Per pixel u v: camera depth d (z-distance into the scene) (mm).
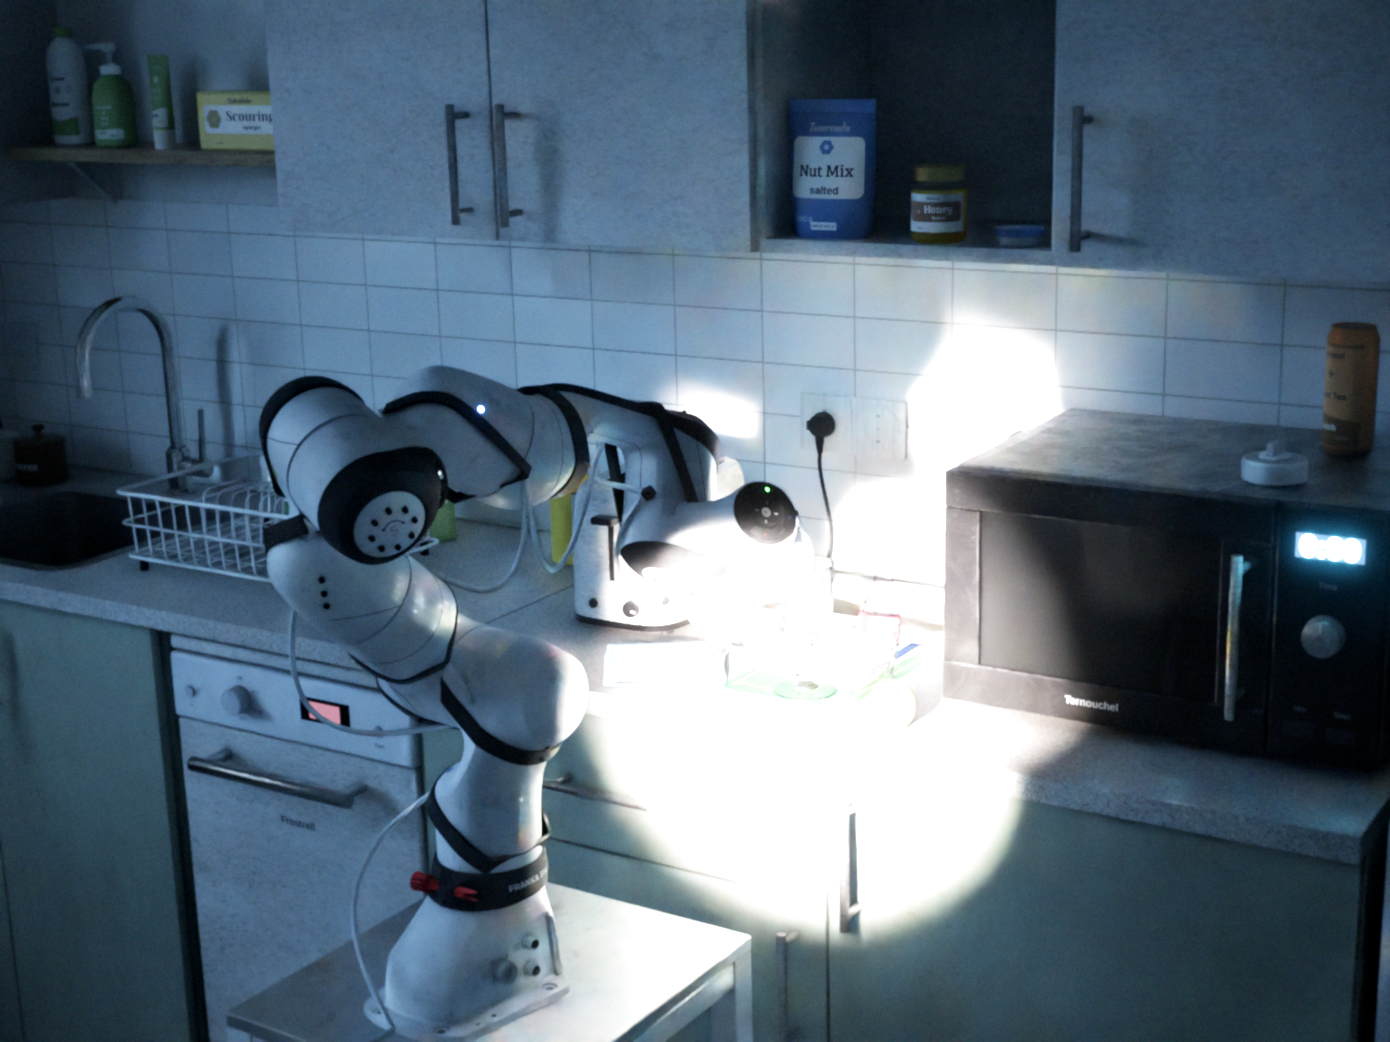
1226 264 2160
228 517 3273
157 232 3459
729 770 2327
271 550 1826
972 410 2707
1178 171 2165
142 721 2867
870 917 2268
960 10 2586
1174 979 2081
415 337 3202
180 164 3183
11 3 3395
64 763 2984
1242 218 2140
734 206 2471
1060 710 2219
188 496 3433
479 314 3122
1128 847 2074
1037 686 2227
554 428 1874
